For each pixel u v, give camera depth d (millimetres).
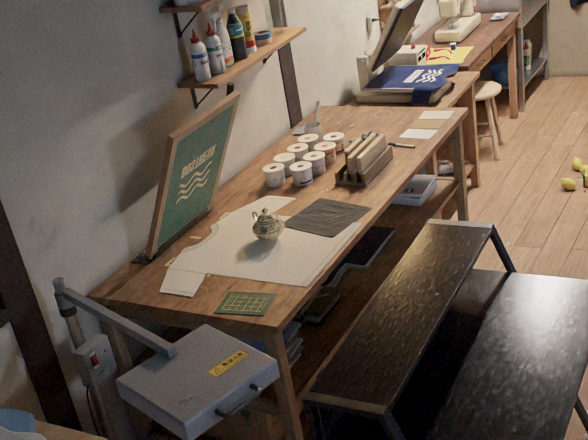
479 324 2511
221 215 3506
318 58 4463
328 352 3150
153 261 3243
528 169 5246
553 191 4936
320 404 2069
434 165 4459
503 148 5587
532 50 6585
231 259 3147
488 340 2436
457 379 2306
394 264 3634
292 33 3845
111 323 2578
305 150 3802
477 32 5459
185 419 2130
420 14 5601
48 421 3003
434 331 2264
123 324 2523
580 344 2356
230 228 3379
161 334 3453
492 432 2108
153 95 3334
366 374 2133
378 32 5072
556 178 5075
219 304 2882
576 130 5636
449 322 2544
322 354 3145
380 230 3857
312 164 3680
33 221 2860
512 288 2650
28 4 2770
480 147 5660
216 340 2418
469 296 2649
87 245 3090
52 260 2950
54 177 2923
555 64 6554
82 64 2993
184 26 3466
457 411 2194
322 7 4451
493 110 5499
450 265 2528
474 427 2133
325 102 4575
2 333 2793
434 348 2443
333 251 3068
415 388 2300
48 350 2967
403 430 2164
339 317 3343
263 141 4065
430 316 2311
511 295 2617
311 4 4348
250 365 2284
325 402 2066
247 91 3907
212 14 3437
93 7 3017
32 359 2908
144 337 2442
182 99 3494
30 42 2788
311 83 4423
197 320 2920
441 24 5771
